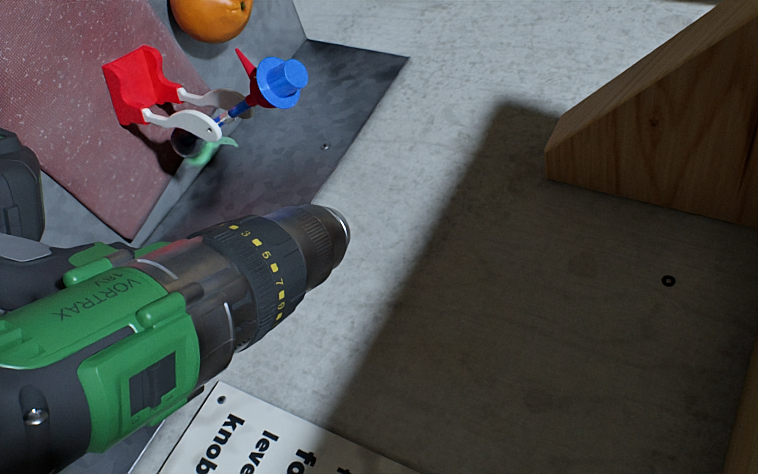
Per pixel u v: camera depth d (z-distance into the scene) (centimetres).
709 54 35.8
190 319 26.2
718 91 37.3
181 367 26.3
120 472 42.8
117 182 49.9
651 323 42.1
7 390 20.9
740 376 39.1
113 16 46.1
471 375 42.5
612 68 55.6
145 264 27.7
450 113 56.4
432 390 42.4
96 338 23.7
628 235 46.1
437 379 42.8
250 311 29.4
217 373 28.7
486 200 50.3
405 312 46.1
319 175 54.4
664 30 57.0
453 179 52.1
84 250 31.7
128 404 24.3
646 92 39.6
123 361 23.7
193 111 44.4
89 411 22.9
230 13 48.8
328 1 69.4
